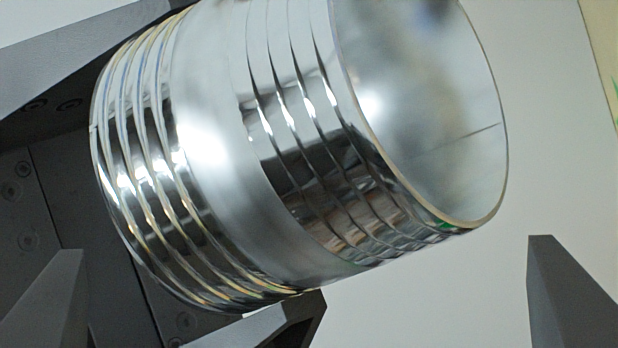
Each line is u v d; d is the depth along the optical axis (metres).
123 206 0.308
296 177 0.284
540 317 0.260
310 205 0.287
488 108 0.334
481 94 0.335
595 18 0.789
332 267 0.305
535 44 0.817
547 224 0.840
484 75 0.335
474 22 0.811
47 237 0.399
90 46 0.348
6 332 0.245
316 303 0.323
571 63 0.821
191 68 0.297
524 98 0.823
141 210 0.305
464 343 0.850
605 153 0.834
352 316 0.841
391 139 0.350
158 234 0.306
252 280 0.310
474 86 0.337
